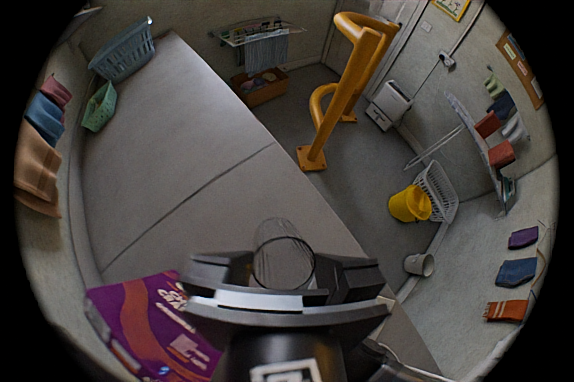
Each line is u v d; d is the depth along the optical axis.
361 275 0.083
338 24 0.482
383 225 1.271
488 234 0.597
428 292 0.810
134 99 0.382
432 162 1.237
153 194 0.301
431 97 1.032
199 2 0.529
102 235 0.248
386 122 1.438
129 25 0.331
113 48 0.232
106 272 0.221
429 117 1.179
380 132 1.578
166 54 0.476
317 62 1.856
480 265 0.515
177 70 0.432
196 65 0.441
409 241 1.247
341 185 1.341
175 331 0.121
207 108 0.379
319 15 1.127
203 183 0.320
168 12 0.460
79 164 0.270
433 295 0.742
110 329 0.053
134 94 0.390
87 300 0.054
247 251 0.155
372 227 1.258
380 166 1.442
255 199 0.321
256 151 0.352
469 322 0.295
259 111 1.496
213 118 0.370
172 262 0.266
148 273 0.249
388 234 1.251
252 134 0.364
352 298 0.079
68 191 0.194
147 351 0.065
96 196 0.273
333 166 1.387
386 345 0.238
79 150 0.277
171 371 0.062
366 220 1.271
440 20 0.404
